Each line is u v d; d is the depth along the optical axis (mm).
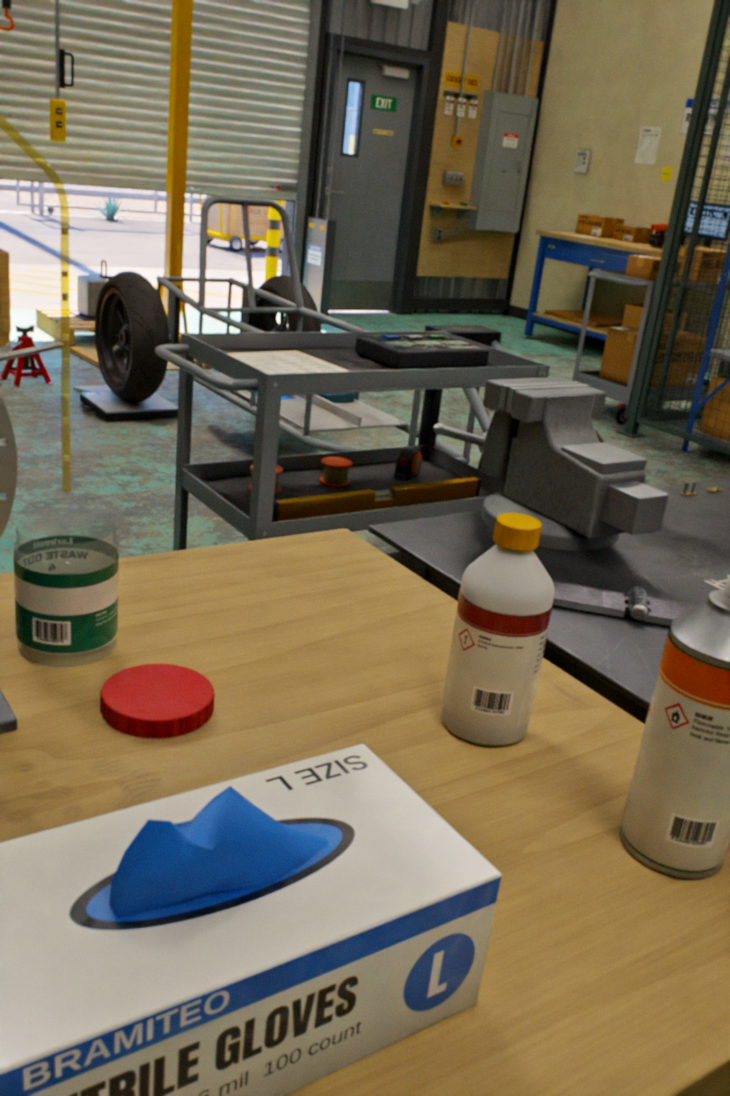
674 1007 519
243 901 441
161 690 732
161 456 4269
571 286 8851
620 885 606
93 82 6730
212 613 895
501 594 691
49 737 689
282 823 495
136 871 424
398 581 1007
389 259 8708
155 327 4526
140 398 4742
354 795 522
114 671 782
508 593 690
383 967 451
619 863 625
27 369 5288
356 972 441
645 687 849
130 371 4600
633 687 847
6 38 6362
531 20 8615
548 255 8063
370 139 8177
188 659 812
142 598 909
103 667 786
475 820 651
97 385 5320
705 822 600
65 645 769
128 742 693
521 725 736
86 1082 374
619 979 534
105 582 771
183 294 4626
